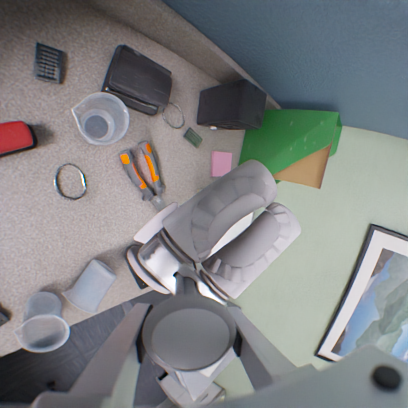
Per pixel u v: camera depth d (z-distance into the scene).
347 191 0.566
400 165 0.470
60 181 0.125
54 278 0.140
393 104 0.291
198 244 0.102
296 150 0.441
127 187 0.244
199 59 0.216
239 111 0.271
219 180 0.114
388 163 0.485
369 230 0.551
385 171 0.496
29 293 0.099
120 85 0.120
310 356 0.810
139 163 0.249
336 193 0.583
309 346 0.795
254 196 0.123
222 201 0.107
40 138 0.078
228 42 0.188
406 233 0.513
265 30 0.160
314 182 0.463
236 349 0.066
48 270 0.130
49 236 0.127
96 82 0.110
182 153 0.332
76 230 0.170
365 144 0.499
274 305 0.818
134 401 0.989
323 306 0.708
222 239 0.565
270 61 0.246
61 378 0.411
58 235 0.141
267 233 0.137
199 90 0.285
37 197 0.098
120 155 0.197
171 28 0.123
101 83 0.117
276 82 0.327
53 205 0.124
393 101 0.280
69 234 0.159
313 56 0.214
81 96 0.102
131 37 0.108
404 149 0.451
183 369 0.052
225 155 0.450
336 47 0.179
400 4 0.073
